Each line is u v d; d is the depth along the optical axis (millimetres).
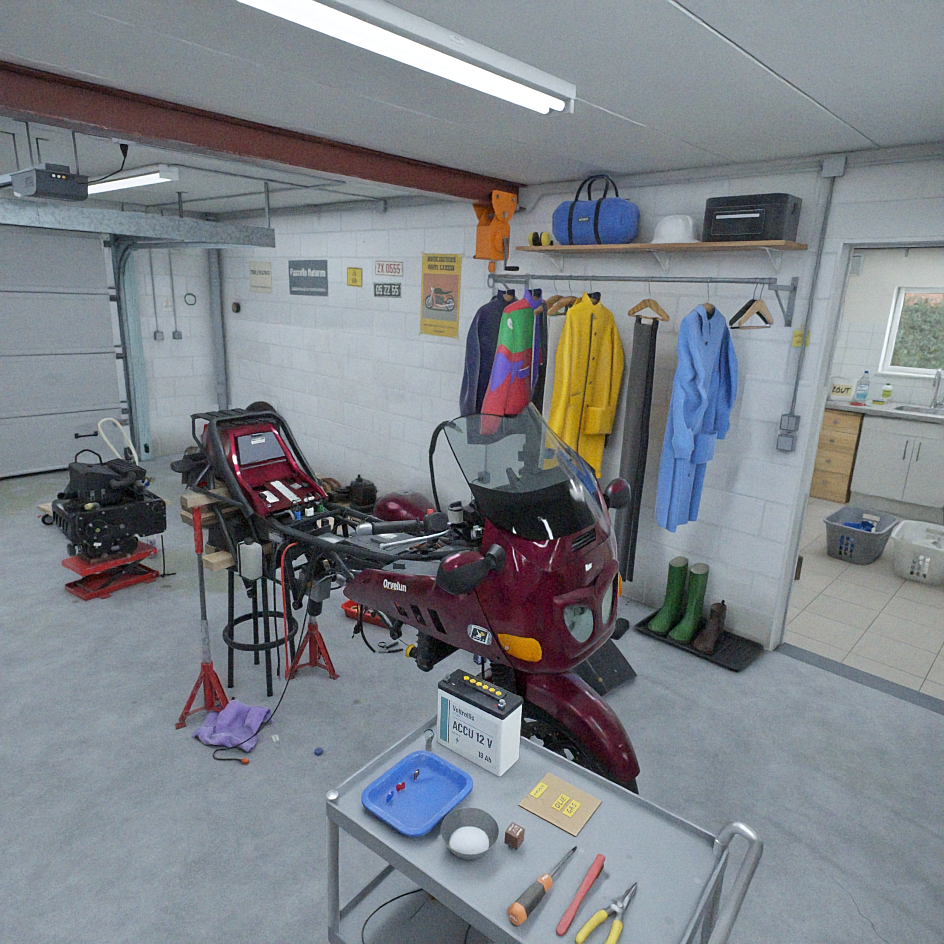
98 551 3737
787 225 2923
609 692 3072
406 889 1512
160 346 6604
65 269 5848
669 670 3274
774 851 2238
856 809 2441
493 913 1121
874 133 2586
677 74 1970
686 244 3142
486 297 4433
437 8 1575
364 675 3126
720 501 3546
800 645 3571
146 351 6518
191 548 4519
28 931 1882
